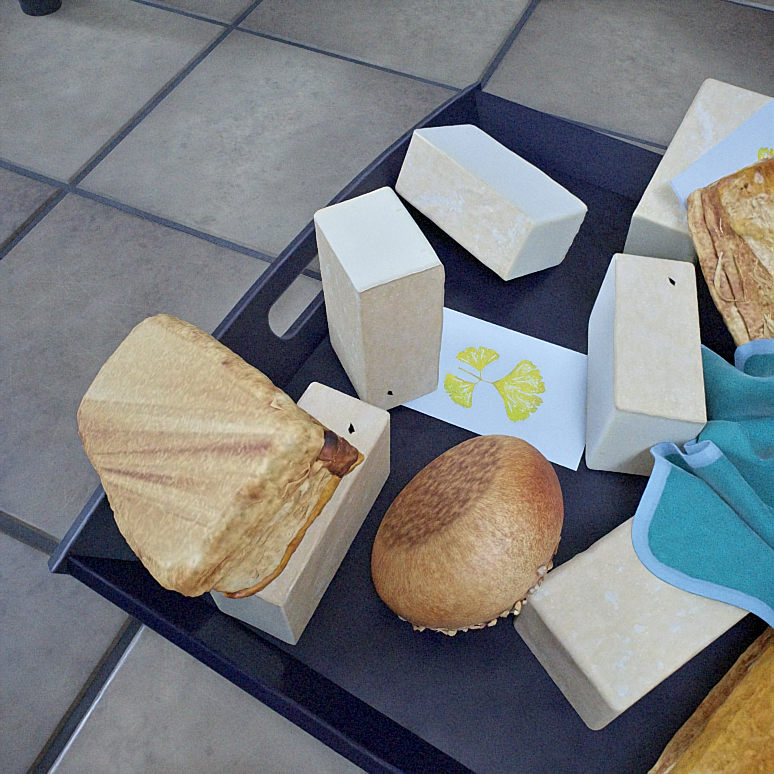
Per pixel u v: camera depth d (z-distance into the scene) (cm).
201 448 26.0
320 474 24.7
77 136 52.5
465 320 42.7
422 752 29.8
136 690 32.4
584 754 30.5
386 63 57.4
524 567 27.7
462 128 45.6
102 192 49.4
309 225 41.9
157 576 24.7
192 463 26.0
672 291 36.8
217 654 30.2
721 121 41.0
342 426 32.5
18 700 32.1
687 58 58.0
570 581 30.4
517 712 31.3
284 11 61.2
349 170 50.7
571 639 29.1
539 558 28.1
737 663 31.6
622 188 48.4
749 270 36.7
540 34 59.6
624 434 34.5
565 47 58.7
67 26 59.9
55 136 52.5
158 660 33.1
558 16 61.0
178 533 24.8
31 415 39.9
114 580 32.0
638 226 41.2
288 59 57.6
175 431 27.6
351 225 33.6
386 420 32.7
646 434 34.2
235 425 25.3
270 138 52.5
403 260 32.2
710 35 59.7
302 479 24.1
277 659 31.7
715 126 41.0
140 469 28.0
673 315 35.9
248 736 31.4
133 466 28.4
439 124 48.3
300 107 54.4
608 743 30.7
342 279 33.2
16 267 45.7
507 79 56.3
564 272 44.8
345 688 31.8
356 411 32.9
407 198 44.8
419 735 30.8
